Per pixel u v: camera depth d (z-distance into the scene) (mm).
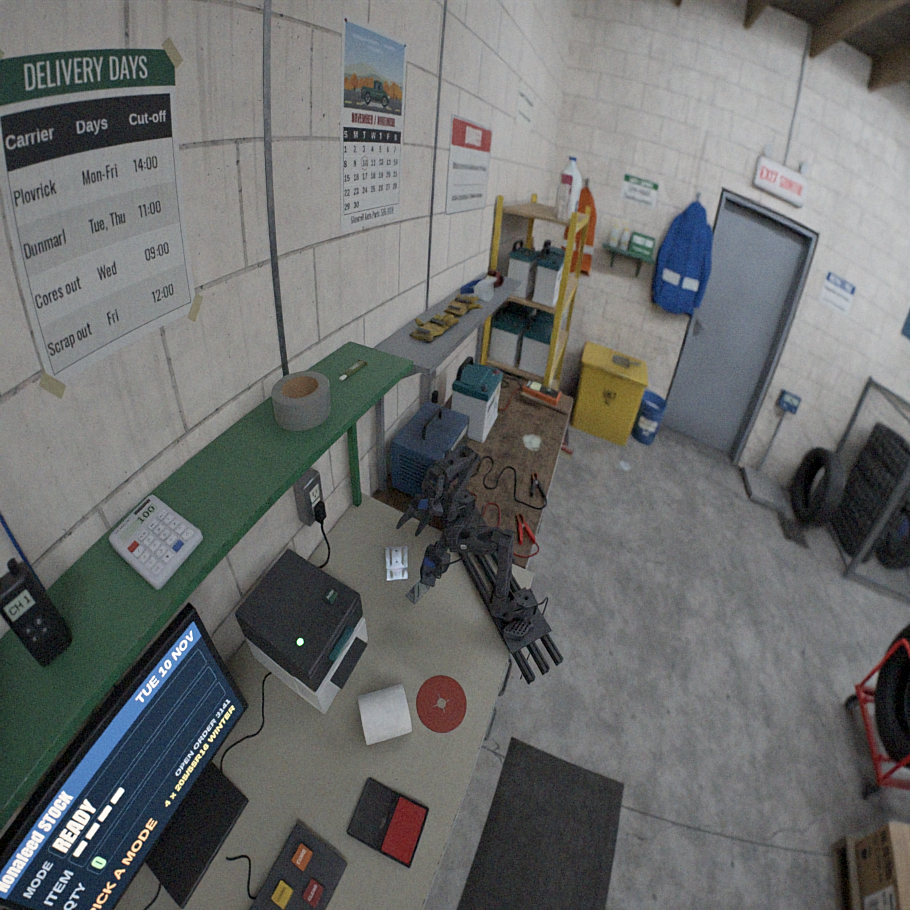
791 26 1698
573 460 3235
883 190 1837
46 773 353
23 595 261
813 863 1047
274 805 616
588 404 3439
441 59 1024
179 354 554
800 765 1418
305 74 607
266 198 637
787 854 1115
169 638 460
